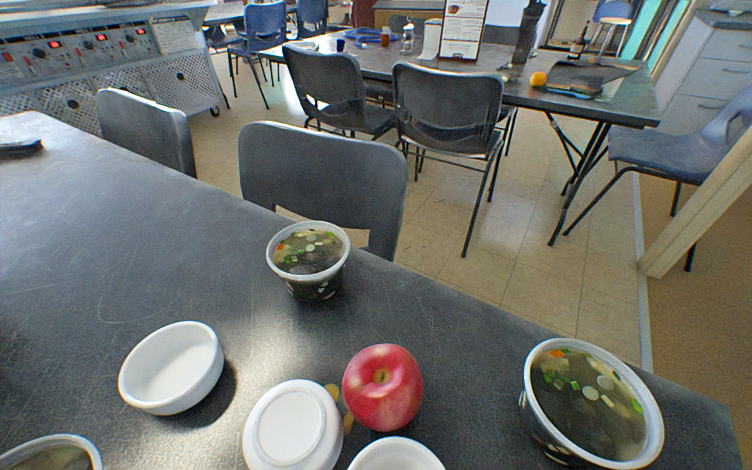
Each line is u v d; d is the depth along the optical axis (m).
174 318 0.441
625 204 1.915
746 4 2.147
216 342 0.365
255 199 0.838
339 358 0.399
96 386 0.371
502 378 0.381
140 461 0.316
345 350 0.407
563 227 1.748
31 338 0.416
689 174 1.313
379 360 0.324
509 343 0.416
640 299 1.378
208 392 0.354
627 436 0.281
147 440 0.330
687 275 1.488
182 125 0.777
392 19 2.170
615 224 1.770
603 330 1.265
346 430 0.338
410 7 2.344
